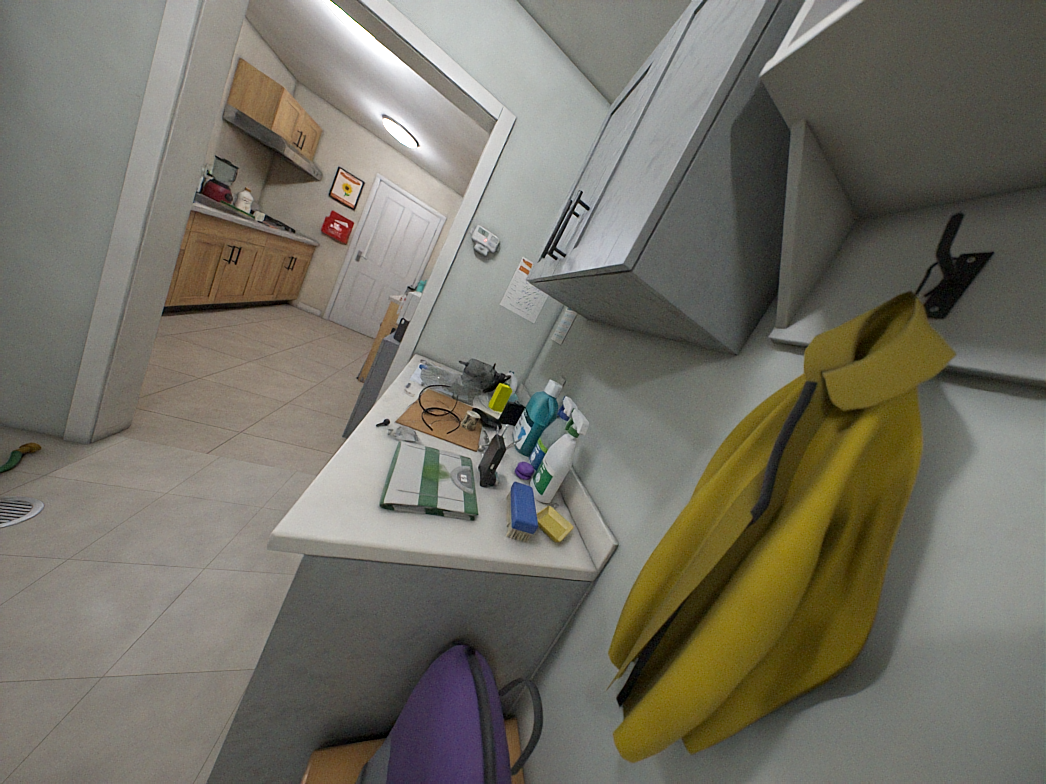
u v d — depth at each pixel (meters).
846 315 0.405
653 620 0.390
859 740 0.276
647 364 0.770
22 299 0.963
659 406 0.672
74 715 0.639
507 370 1.604
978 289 0.310
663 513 0.553
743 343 0.542
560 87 1.247
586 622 0.608
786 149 0.433
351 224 3.582
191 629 0.834
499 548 0.538
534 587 0.570
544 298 1.534
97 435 1.148
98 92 0.876
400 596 0.470
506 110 1.203
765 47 0.373
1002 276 0.299
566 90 1.258
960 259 0.302
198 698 0.737
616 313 0.776
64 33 0.825
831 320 0.419
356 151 3.377
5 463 0.959
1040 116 0.259
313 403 2.070
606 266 0.462
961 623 0.255
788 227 0.414
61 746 0.603
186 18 0.875
